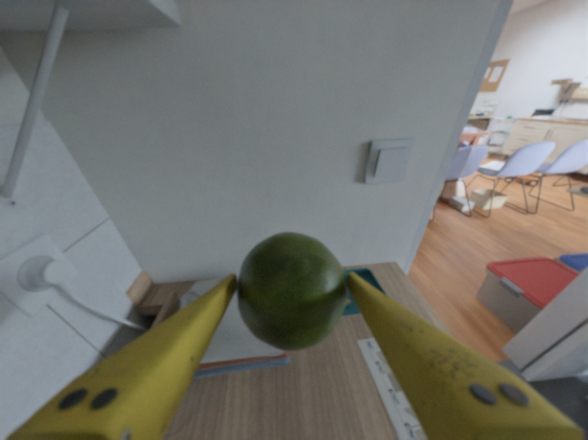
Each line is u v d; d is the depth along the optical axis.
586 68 3.327
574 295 0.878
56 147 0.327
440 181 0.440
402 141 0.378
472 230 2.218
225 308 0.104
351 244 0.515
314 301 0.099
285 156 0.382
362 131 0.370
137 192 0.394
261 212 0.442
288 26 0.286
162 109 0.325
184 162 0.372
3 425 0.243
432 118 0.369
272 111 0.340
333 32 0.293
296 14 0.280
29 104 0.211
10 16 0.210
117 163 0.363
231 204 0.426
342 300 0.112
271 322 0.099
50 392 0.292
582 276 0.850
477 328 1.312
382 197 0.449
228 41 0.289
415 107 0.356
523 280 1.245
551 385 1.049
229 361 0.324
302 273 0.101
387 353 0.074
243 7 0.272
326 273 0.106
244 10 0.273
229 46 0.292
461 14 0.295
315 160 0.391
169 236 0.454
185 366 0.065
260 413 0.302
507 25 4.355
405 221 0.491
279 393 0.321
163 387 0.054
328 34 0.294
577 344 0.862
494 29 0.308
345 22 0.289
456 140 0.395
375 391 0.318
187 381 0.066
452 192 2.685
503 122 4.011
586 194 1.241
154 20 0.236
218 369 0.334
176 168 0.376
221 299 0.098
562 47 3.576
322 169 0.402
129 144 0.348
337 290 0.108
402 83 0.335
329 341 0.385
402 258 0.559
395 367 0.068
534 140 3.674
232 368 0.335
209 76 0.308
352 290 0.116
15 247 0.267
